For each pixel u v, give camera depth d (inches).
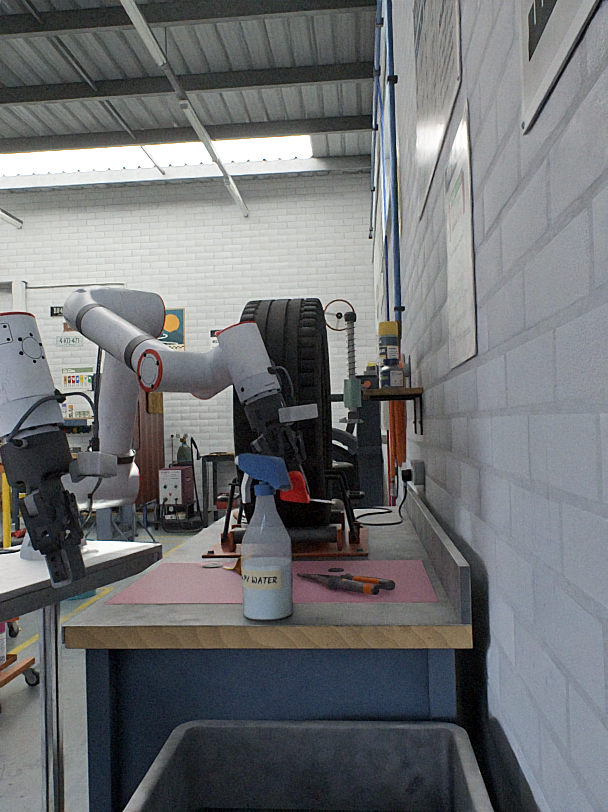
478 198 43.53
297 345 64.06
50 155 318.26
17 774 97.02
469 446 49.99
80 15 208.09
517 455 34.37
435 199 67.02
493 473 41.21
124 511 282.95
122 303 62.77
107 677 45.52
